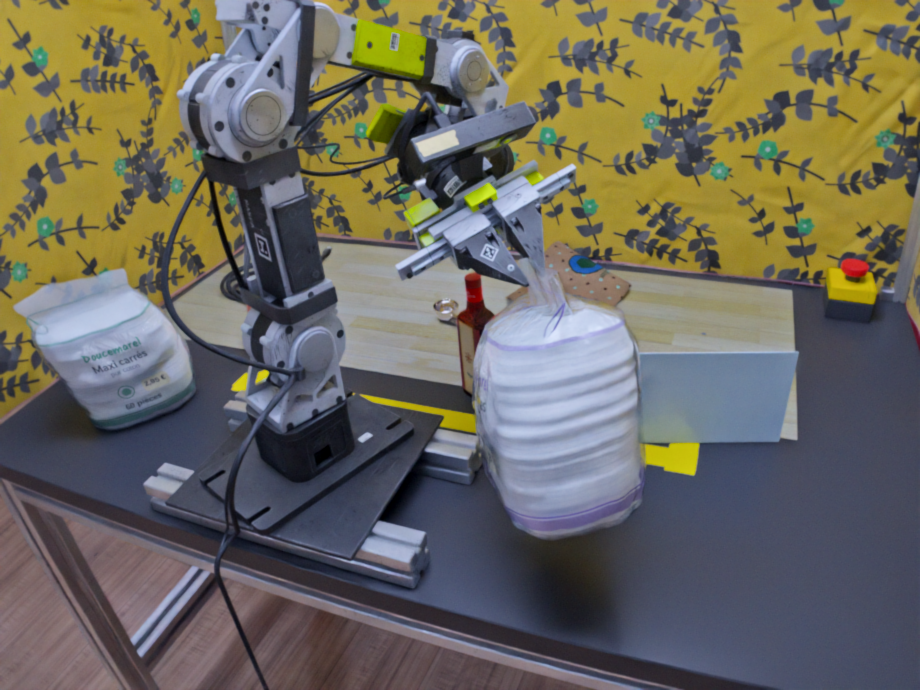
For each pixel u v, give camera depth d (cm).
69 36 94.7
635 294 113.0
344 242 139.8
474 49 68.0
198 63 121.2
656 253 119.5
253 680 138.0
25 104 90.4
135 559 168.1
